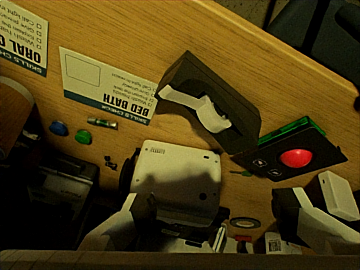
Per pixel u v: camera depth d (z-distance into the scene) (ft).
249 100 1.048
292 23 1.595
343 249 0.263
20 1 0.834
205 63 0.926
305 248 2.830
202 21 0.793
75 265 0.271
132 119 1.278
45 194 1.555
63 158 1.697
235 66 0.916
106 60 0.988
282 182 1.608
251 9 2.900
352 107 0.993
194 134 1.316
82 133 1.435
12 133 1.107
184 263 0.252
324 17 1.535
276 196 0.374
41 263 0.282
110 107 1.224
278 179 1.315
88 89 1.138
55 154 1.684
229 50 0.865
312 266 0.227
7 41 0.977
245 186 1.742
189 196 1.198
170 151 1.363
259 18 2.972
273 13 2.899
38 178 1.534
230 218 2.373
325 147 1.025
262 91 0.996
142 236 2.543
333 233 0.290
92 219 2.207
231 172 1.589
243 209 2.121
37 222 2.202
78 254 0.288
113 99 1.170
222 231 2.464
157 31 0.847
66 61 1.016
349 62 1.760
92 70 1.036
